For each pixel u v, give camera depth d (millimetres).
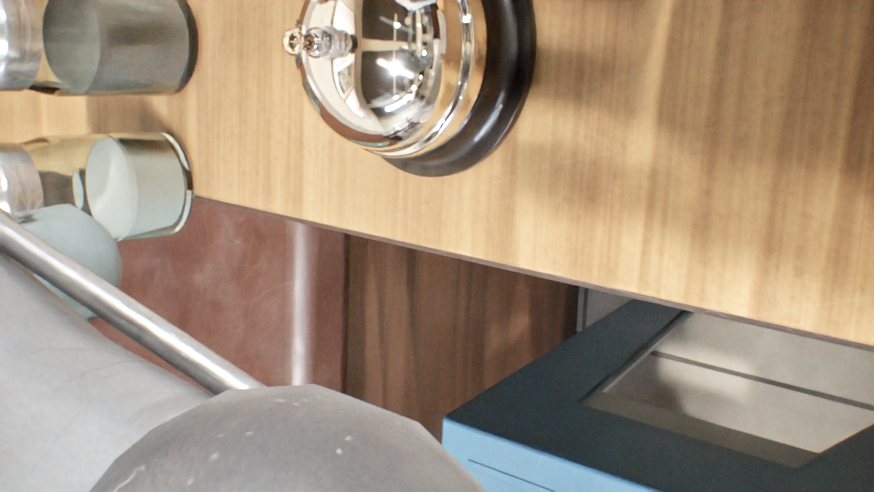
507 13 311
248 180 411
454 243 343
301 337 830
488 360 1069
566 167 310
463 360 1037
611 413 694
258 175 407
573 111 306
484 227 334
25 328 61
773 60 265
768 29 265
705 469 615
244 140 410
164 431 54
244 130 409
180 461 50
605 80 298
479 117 319
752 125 270
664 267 292
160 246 936
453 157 333
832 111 257
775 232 270
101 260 131
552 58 309
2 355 59
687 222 286
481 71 306
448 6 298
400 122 306
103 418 56
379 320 934
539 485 646
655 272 294
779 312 271
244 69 405
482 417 694
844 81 254
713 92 277
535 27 311
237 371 61
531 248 322
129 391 58
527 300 1106
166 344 62
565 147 310
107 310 64
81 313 130
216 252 882
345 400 57
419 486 51
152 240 943
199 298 905
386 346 946
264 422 52
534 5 311
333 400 56
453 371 1027
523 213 323
